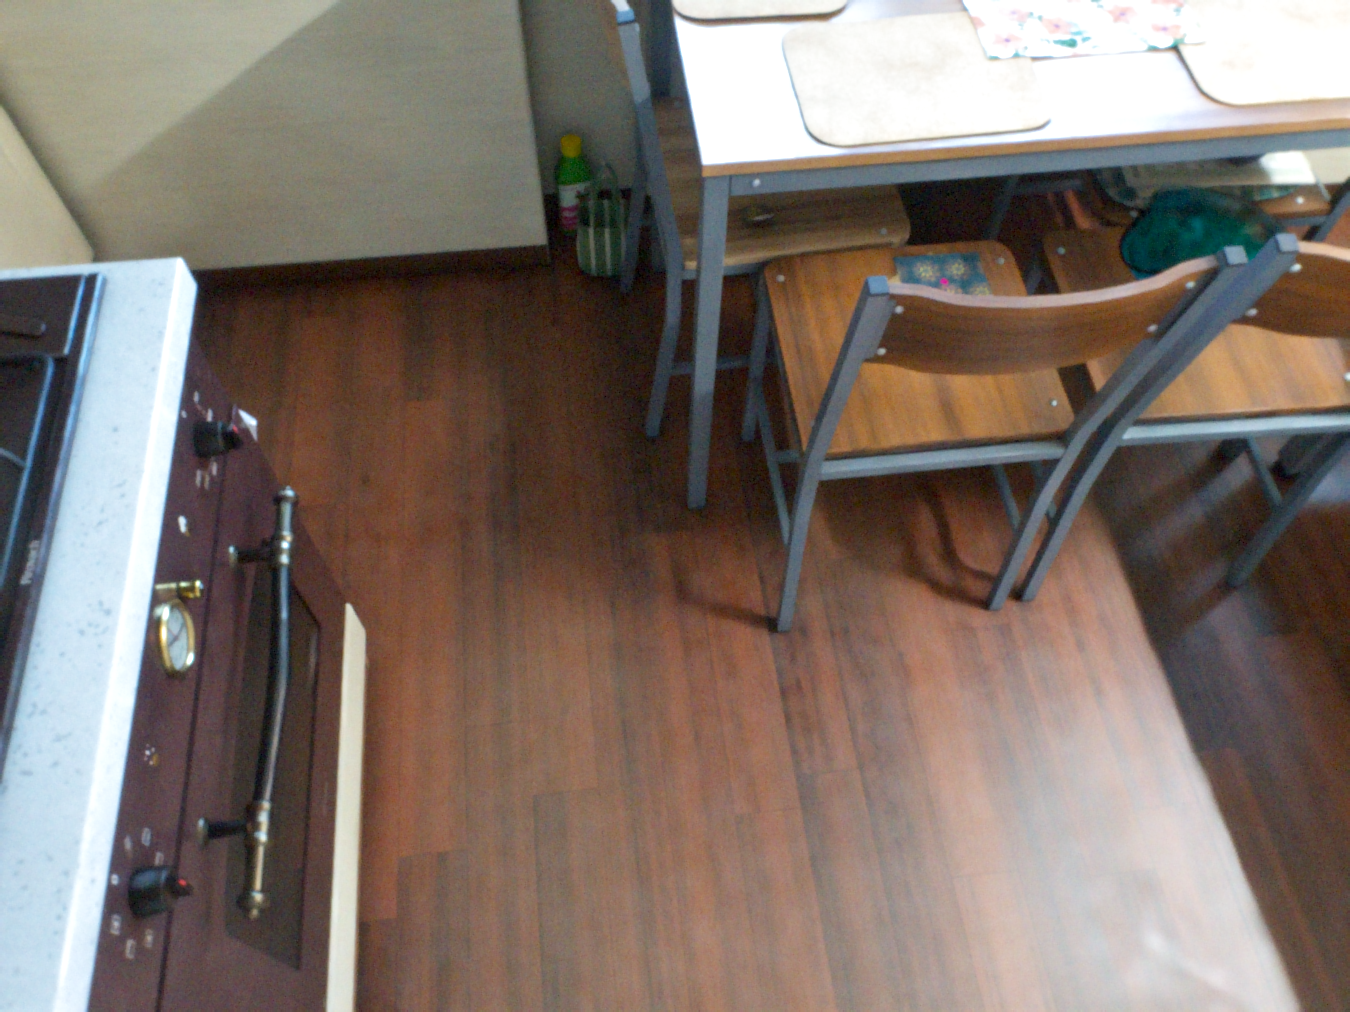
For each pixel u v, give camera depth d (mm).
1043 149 1218
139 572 799
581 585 1746
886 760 1601
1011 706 1648
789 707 1642
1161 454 1897
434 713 1630
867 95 1237
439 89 1749
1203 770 1600
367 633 1697
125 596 775
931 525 1815
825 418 1231
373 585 1741
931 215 2201
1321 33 1305
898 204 1605
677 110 1709
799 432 1385
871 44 1286
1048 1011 1427
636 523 1809
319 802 1266
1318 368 1450
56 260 1790
